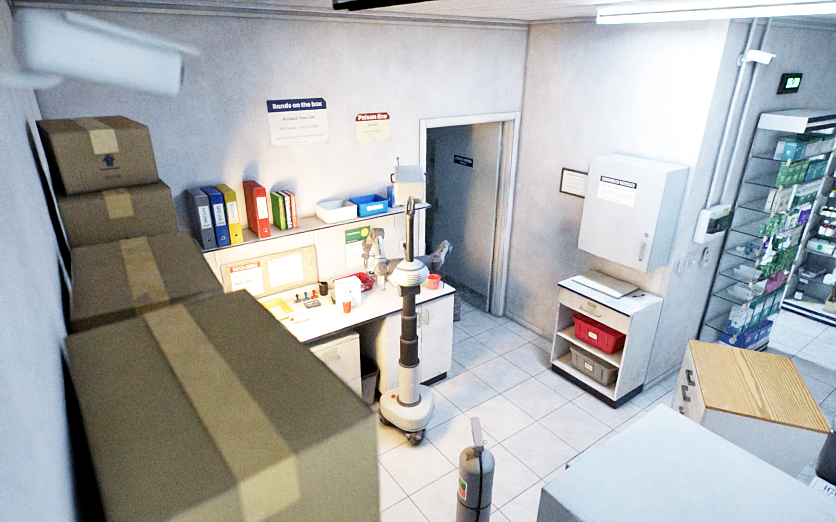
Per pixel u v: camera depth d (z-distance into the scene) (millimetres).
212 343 566
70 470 400
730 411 2753
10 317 332
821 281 5405
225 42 2896
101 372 513
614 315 3667
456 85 3976
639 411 3908
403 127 3812
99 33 486
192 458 405
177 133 2906
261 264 3480
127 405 466
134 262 879
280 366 524
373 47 3449
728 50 3108
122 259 893
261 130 3185
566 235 4405
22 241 497
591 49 3793
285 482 411
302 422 445
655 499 1276
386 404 3580
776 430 2700
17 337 337
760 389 2930
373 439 466
